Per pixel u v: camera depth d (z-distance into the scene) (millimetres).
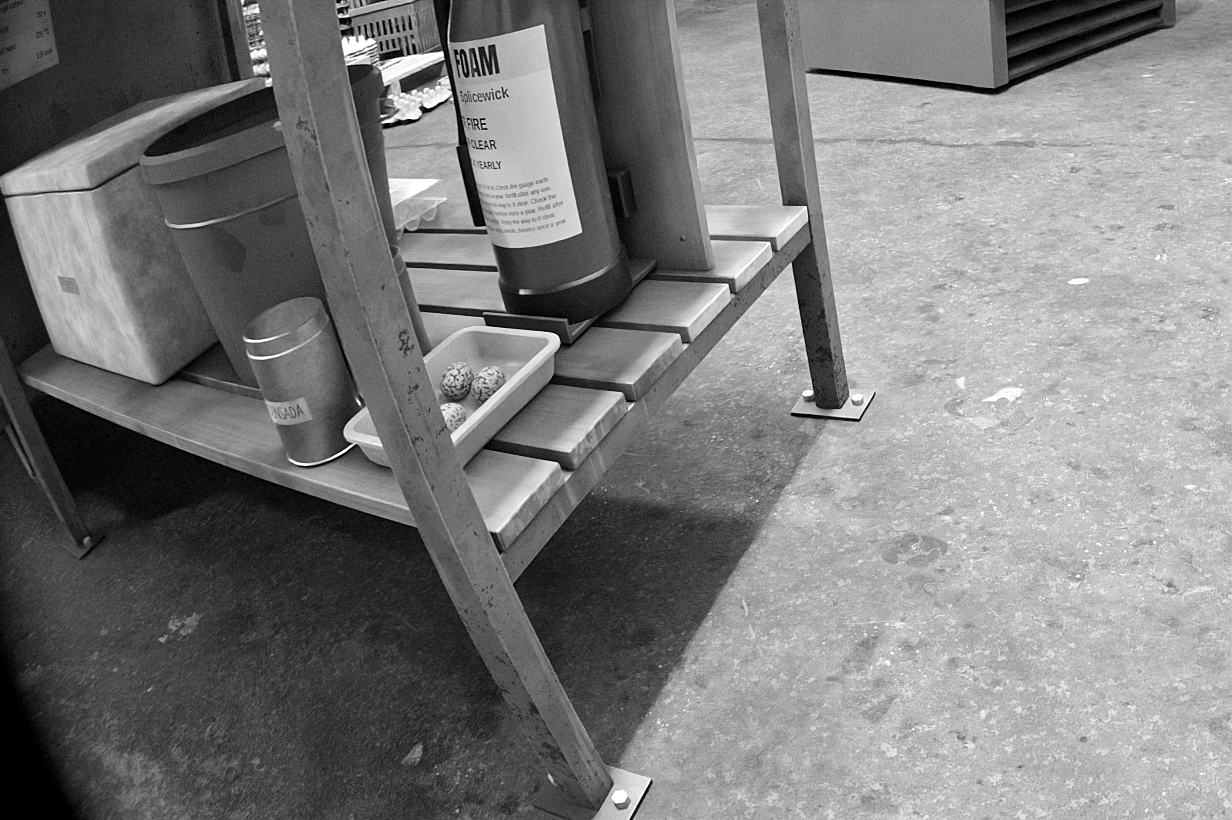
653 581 802
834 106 2170
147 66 889
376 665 672
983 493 915
